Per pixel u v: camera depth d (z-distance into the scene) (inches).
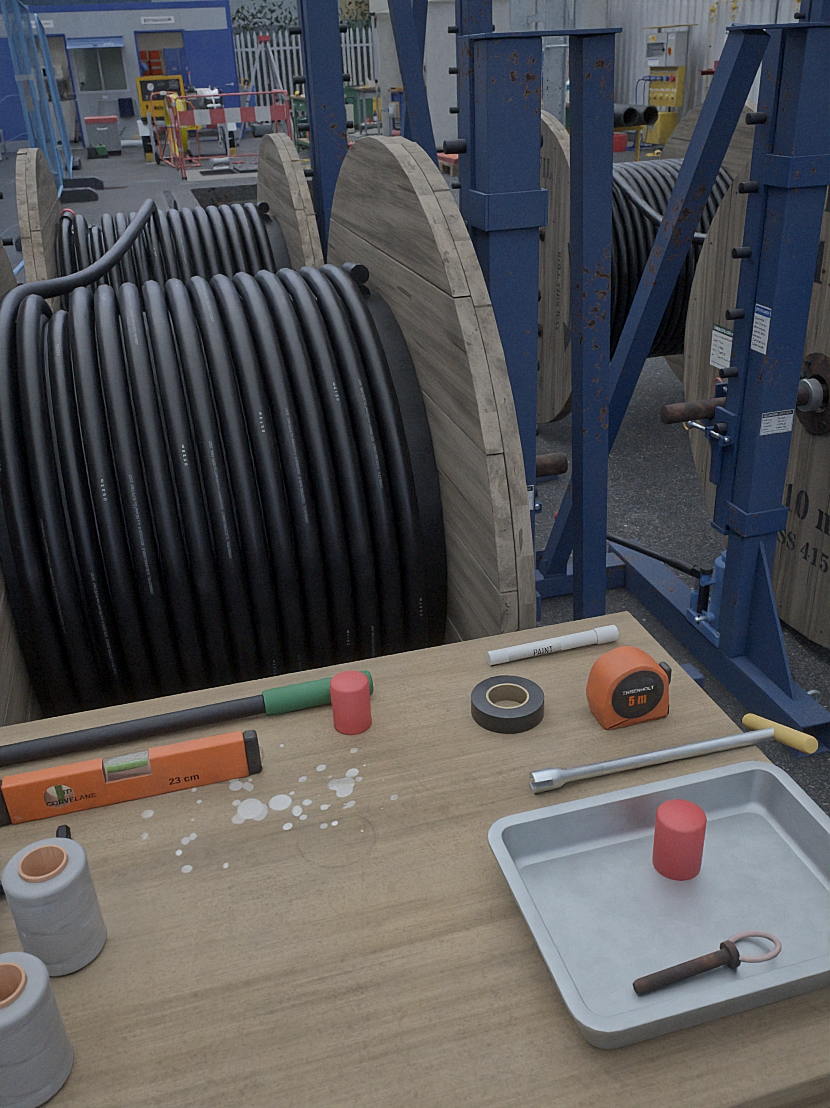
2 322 53.10
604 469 68.30
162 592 50.37
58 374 52.03
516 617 47.60
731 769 31.68
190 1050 25.15
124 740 36.57
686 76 518.03
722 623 83.88
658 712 36.45
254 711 37.53
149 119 612.01
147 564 49.48
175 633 53.10
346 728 36.58
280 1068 24.59
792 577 89.77
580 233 58.68
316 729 37.12
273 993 26.60
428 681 39.67
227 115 506.84
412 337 55.44
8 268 69.19
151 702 39.18
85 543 49.84
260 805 33.38
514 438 46.00
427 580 55.89
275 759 35.61
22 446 50.10
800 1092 23.87
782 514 77.92
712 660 86.59
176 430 50.09
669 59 518.27
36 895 25.89
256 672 54.03
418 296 52.77
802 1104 24.14
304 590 52.49
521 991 26.32
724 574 82.28
